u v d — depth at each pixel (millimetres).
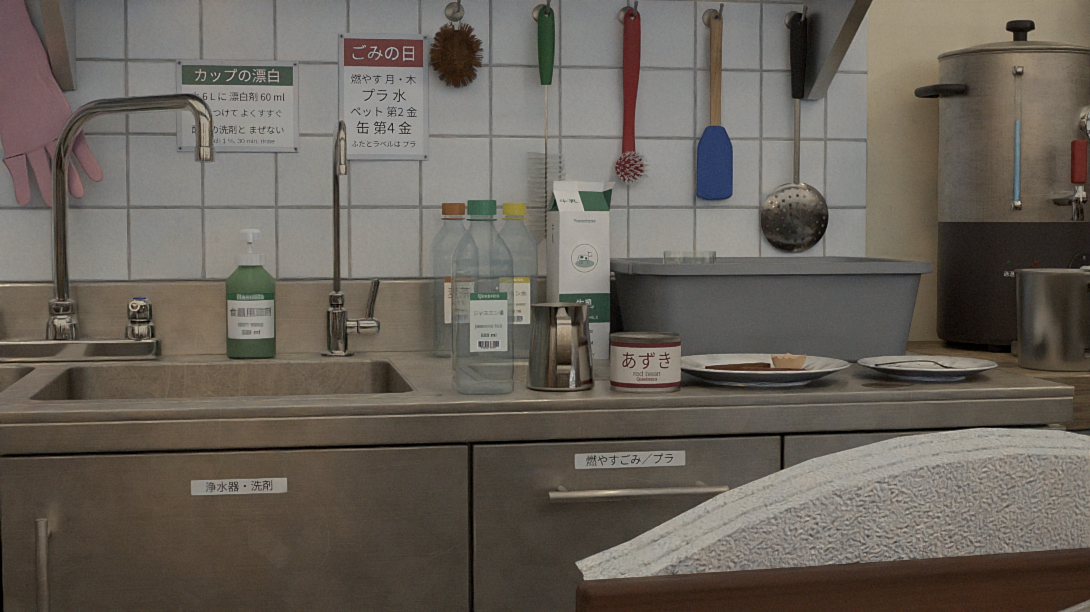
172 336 2025
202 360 1936
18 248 2002
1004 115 2023
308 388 1944
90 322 2004
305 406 1497
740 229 2187
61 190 1934
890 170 2234
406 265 2100
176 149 2033
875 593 295
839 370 1667
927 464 301
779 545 298
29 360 1926
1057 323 1799
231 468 1497
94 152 2013
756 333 1879
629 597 283
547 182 2131
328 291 2061
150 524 1486
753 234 2192
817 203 2186
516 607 1560
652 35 2146
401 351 2085
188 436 1478
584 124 2136
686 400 1570
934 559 303
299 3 2052
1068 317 1794
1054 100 2009
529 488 1555
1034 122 2011
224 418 1484
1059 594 305
